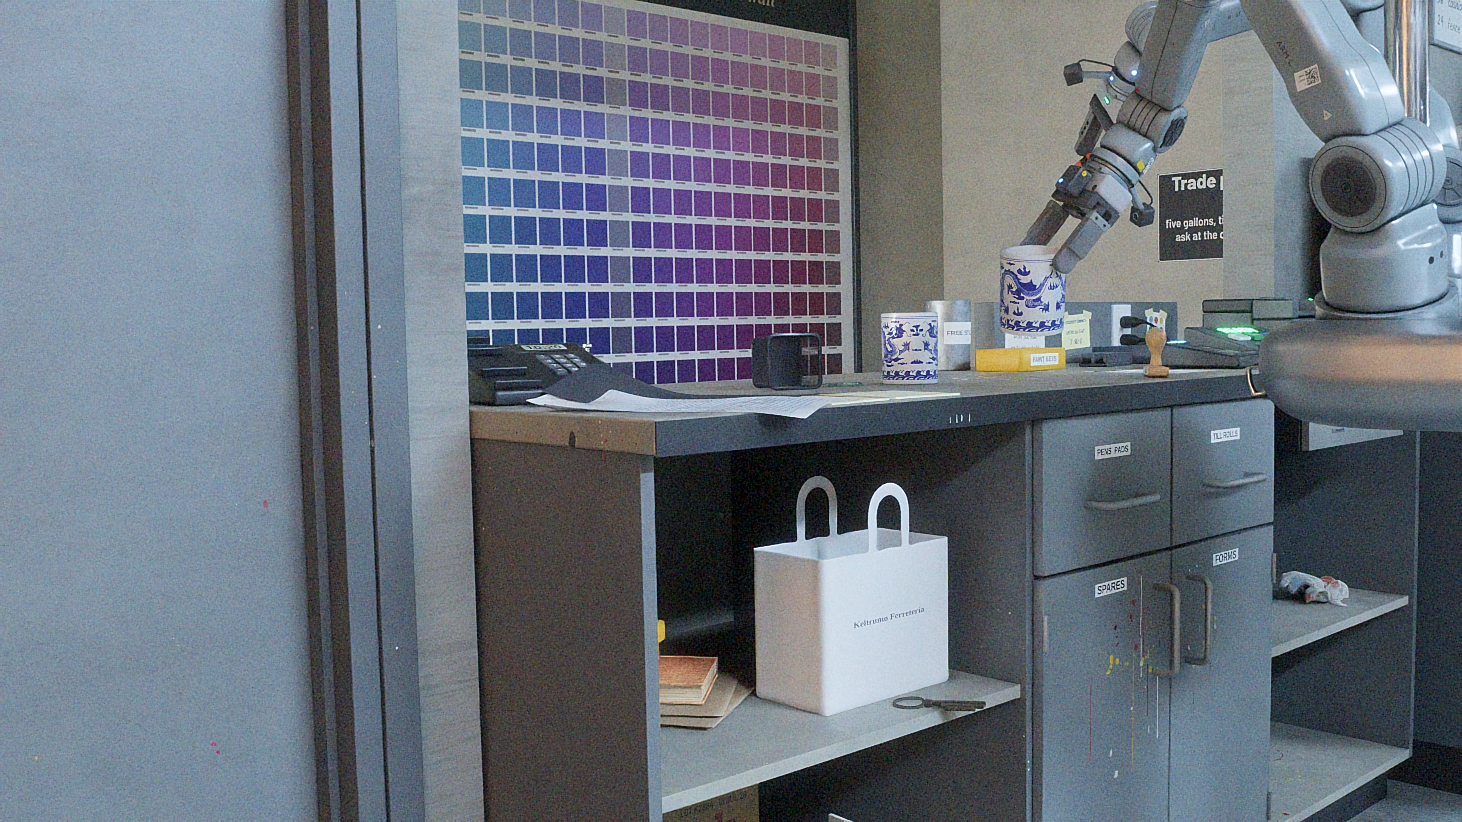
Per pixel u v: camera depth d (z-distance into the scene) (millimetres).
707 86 4374
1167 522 1993
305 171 1485
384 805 1525
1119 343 2887
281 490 1517
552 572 1488
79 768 1378
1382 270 1438
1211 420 2068
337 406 1479
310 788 1551
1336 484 2787
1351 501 2764
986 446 1833
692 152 4343
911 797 1974
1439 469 2748
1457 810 2661
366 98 1474
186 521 1446
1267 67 2871
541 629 1512
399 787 1530
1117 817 1935
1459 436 2714
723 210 4439
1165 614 1999
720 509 2225
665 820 1874
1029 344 2683
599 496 1412
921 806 1960
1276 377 1514
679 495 2166
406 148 1521
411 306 1533
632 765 1397
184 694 1450
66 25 1344
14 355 1325
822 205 4743
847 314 4847
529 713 1543
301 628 1538
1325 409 1482
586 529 1434
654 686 1379
